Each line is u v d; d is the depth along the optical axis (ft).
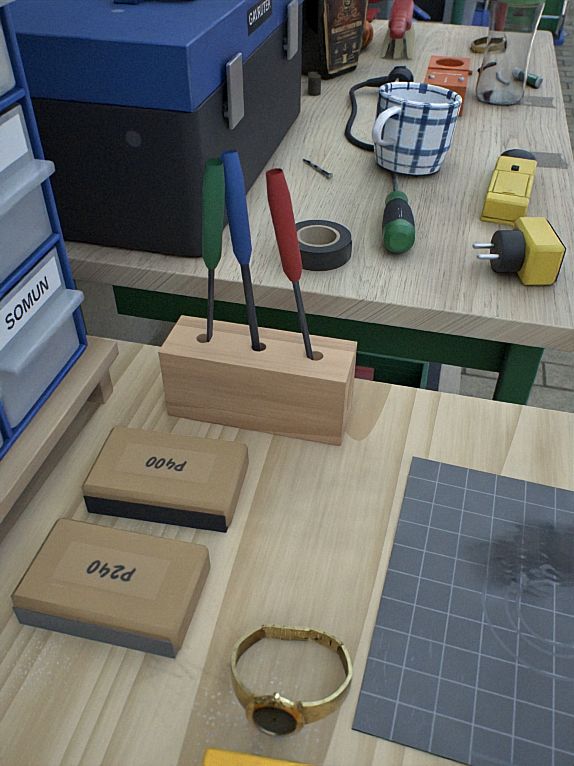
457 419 1.651
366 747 1.083
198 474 1.411
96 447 1.575
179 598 1.196
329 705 1.085
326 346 1.546
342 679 1.166
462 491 1.476
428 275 2.020
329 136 2.831
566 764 1.062
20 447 1.372
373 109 3.074
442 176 2.541
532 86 3.325
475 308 1.892
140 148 1.883
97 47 1.732
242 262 1.440
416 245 2.153
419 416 1.658
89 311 3.719
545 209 2.344
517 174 2.368
